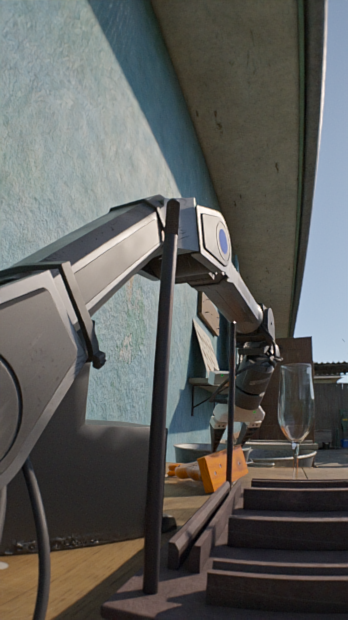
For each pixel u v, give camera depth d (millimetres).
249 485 589
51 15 543
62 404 276
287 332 6197
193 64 1434
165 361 161
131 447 314
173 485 572
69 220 656
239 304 467
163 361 160
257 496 284
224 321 2608
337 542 176
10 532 221
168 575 148
